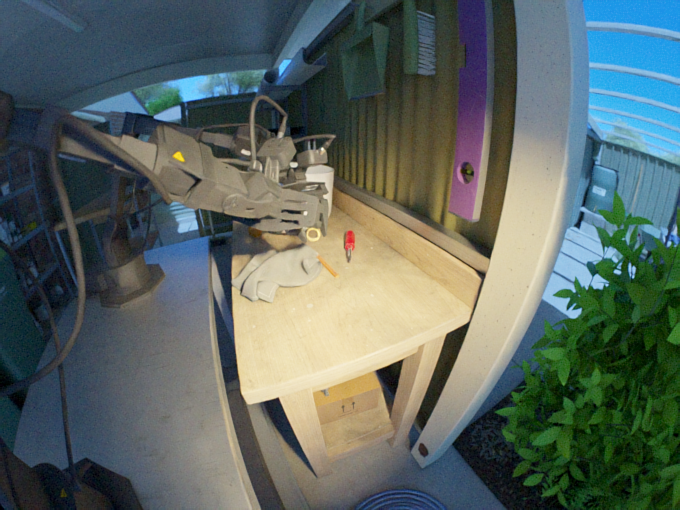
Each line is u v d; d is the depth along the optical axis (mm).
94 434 161
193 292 499
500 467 716
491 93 320
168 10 834
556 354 554
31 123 51
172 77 1873
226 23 1298
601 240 514
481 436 878
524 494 562
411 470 807
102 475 113
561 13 166
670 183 1835
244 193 257
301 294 562
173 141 183
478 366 490
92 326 345
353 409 862
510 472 680
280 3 1161
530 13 208
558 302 1783
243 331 446
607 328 470
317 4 997
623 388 361
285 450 889
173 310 437
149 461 168
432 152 613
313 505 662
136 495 119
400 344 433
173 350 344
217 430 236
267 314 496
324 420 832
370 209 872
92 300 421
